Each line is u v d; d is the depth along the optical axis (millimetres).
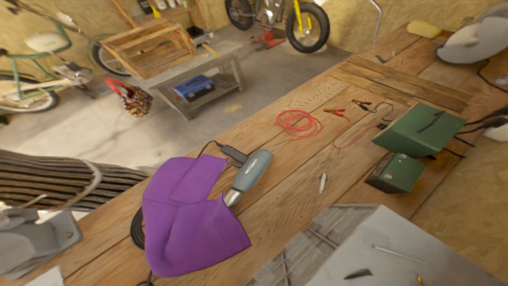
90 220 482
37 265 419
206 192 489
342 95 686
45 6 1649
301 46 2190
